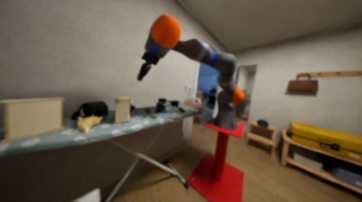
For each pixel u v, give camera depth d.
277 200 0.761
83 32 0.524
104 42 0.592
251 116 1.791
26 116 0.278
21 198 0.451
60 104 0.330
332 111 1.176
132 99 0.757
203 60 0.517
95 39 0.561
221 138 0.844
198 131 1.877
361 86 1.050
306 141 1.005
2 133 0.296
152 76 0.856
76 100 0.538
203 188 0.800
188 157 1.155
